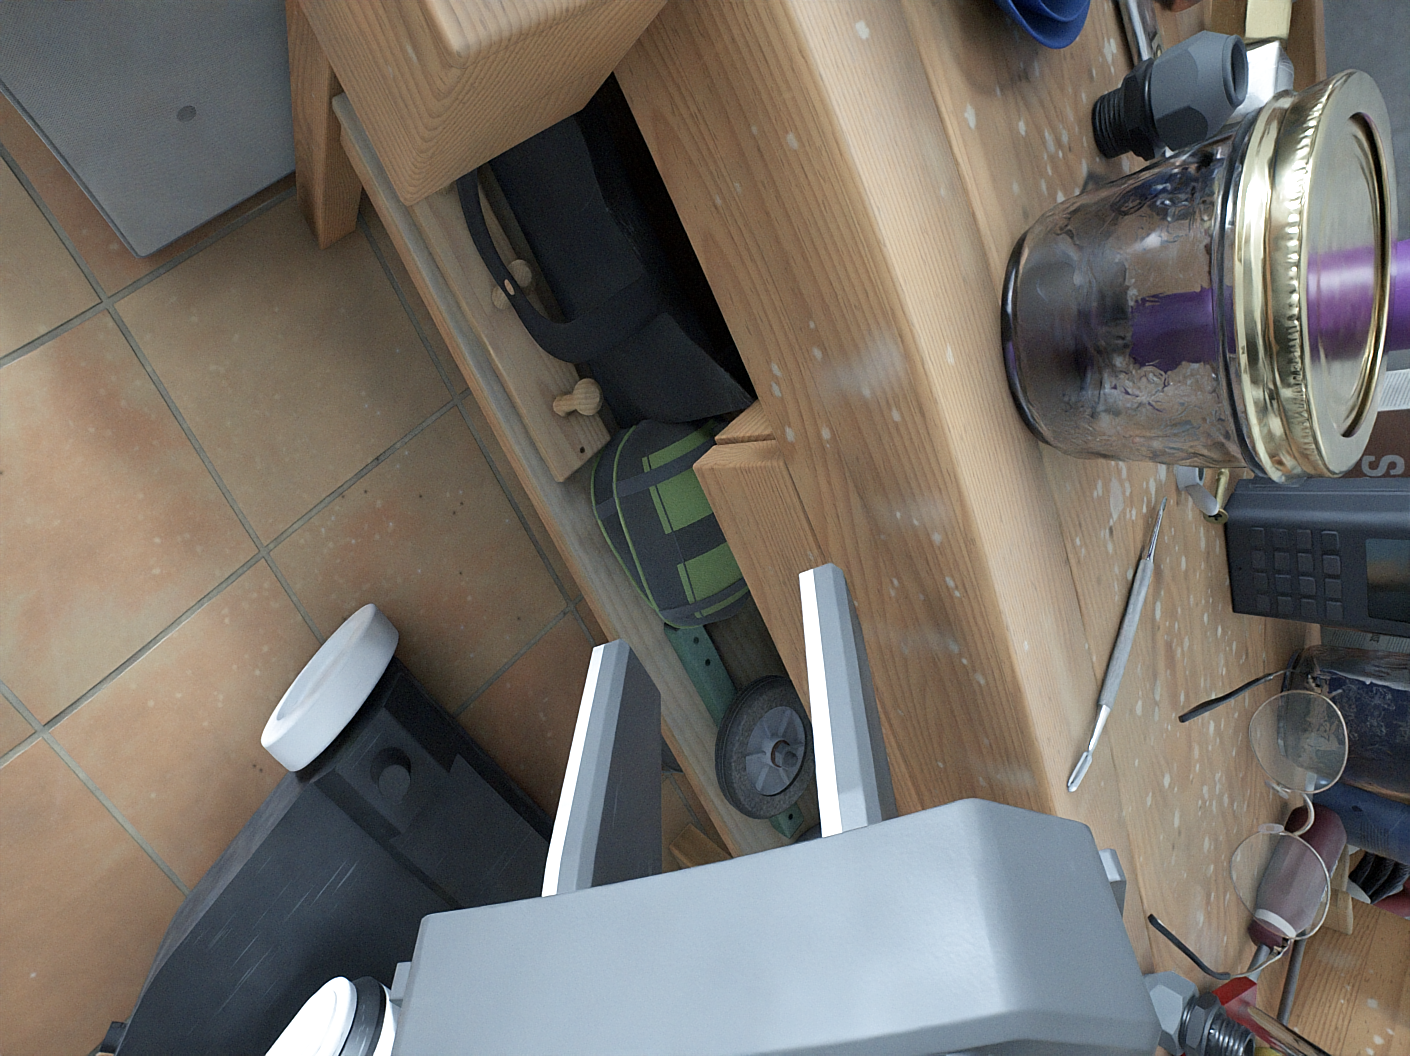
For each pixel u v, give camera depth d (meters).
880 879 0.077
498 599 0.993
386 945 0.770
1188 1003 0.286
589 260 0.514
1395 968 0.442
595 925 0.091
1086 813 0.259
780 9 0.161
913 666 0.273
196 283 0.764
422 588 0.935
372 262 0.872
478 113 0.153
